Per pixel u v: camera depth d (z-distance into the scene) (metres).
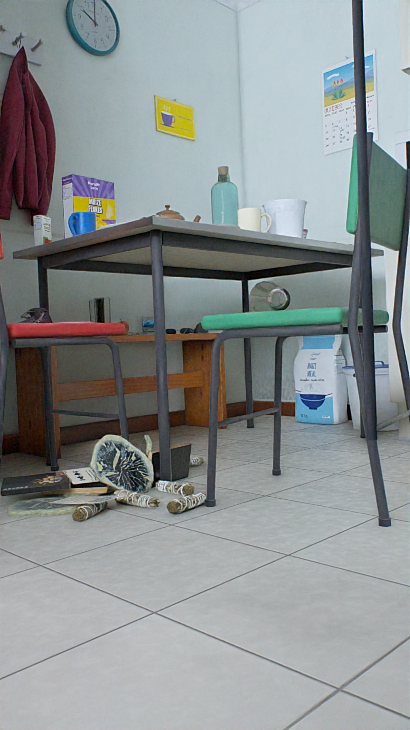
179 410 3.180
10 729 0.685
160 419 1.792
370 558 1.168
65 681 0.779
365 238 0.390
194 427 3.084
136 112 3.013
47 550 1.289
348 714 0.688
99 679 0.781
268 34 3.384
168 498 1.684
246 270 2.904
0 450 1.563
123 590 1.062
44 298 2.210
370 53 2.966
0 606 1.016
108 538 1.354
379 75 2.944
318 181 3.205
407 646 0.833
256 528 1.383
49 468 2.174
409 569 1.106
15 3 2.575
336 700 0.715
